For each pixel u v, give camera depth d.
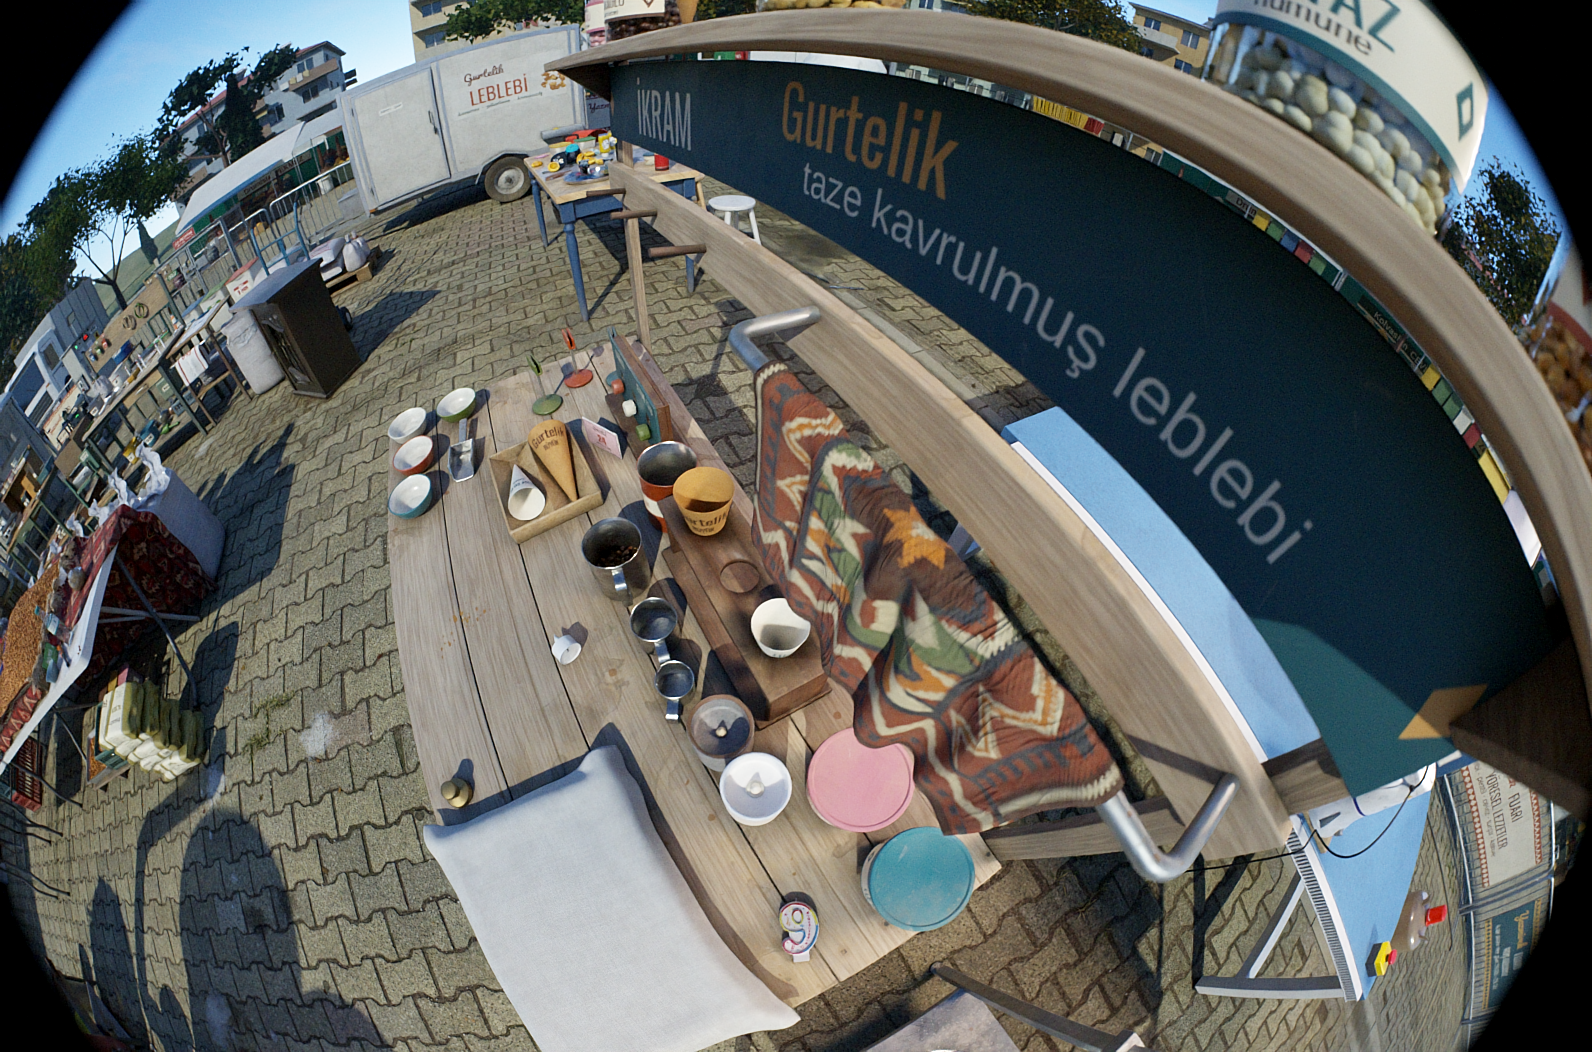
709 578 0.600
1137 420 0.206
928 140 0.227
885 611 0.318
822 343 0.422
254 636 1.258
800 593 0.435
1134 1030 0.751
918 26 0.095
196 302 2.022
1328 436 0.114
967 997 0.761
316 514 1.617
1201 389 0.166
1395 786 0.316
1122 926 0.979
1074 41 0.064
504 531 0.769
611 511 0.806
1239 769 0.186
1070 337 0.221
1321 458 0.120
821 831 0.554
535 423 0.920
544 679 0.635
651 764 0.587
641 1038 0.352
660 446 0.739
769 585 0.601
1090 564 0.262
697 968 0.409
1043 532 0.288
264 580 1.400
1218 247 0.126
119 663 0.927
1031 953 0.968
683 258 2.960
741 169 0.409
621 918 0.437
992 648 0.233
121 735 0.512
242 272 2.193
